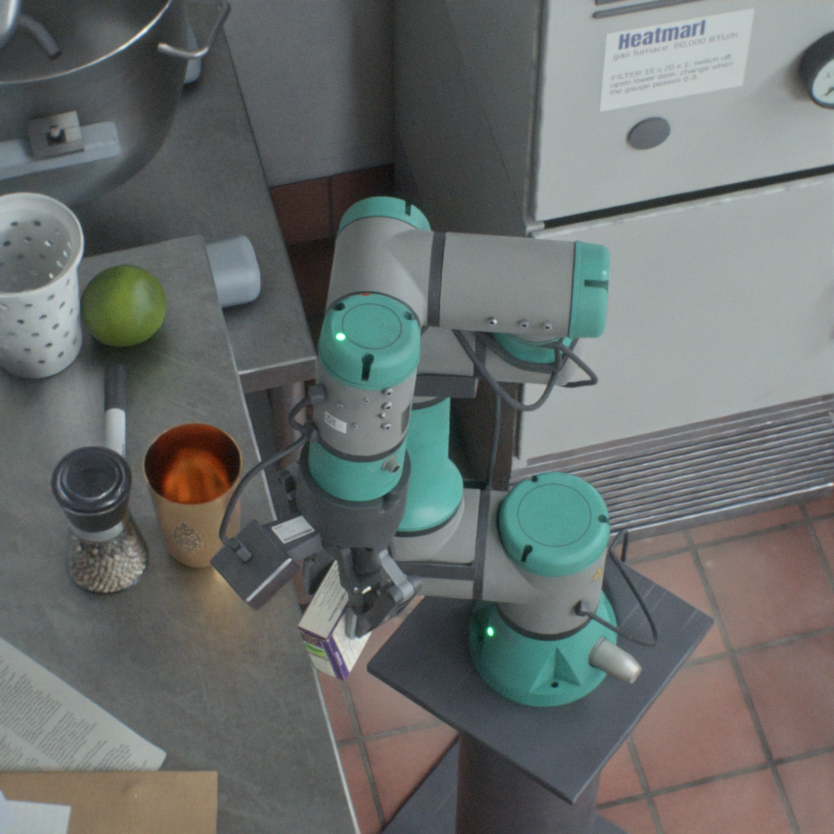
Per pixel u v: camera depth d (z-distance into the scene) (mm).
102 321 2007
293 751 1834
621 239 2480
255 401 2965
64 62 2596
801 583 2989
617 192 2427
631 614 2081
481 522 1904
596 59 2253
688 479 2942
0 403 2022
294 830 1795
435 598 2090
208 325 2070
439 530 1885
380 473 1541
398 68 3011
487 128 2534
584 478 2876
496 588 1912
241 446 1998
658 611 2083
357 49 3020
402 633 2070
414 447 1823
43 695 1860
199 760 1828
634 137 2354
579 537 1885
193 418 2014
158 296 2021
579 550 1878
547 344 1609
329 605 1682
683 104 2339
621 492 2925
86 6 2572
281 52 2988
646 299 2579
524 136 2361
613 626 1954
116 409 1998
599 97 2299
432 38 2739
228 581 1567
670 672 2048
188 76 2712
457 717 2022
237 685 1867
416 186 3065
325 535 1584
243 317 2539
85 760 1827
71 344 2026
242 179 2651
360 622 1672
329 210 3260
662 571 2999
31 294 1919
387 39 3019
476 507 1912
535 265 1528
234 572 1567
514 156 2428
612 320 2595
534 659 1988
